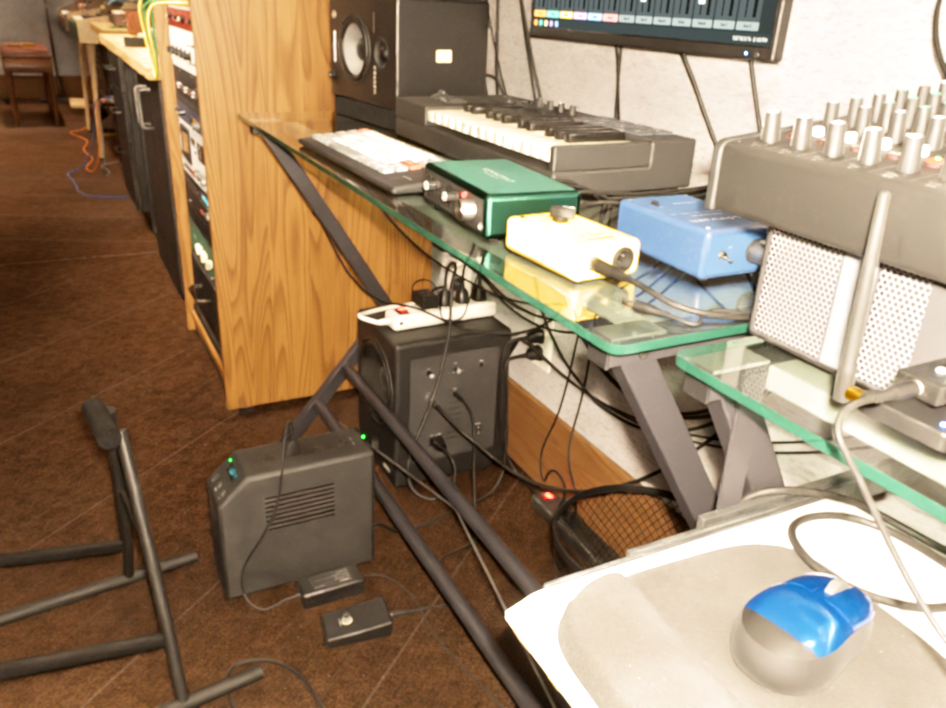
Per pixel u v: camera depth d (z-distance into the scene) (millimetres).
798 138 484
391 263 1989
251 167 1746
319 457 1363
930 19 855
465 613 1179
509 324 1782
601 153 956
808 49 993
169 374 2172
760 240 693
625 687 421
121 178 4333
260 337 1905
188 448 1827
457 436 1704
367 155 1084
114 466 1213
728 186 519
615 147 962
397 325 1609
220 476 1348
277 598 1388
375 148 1116
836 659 432
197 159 1952
